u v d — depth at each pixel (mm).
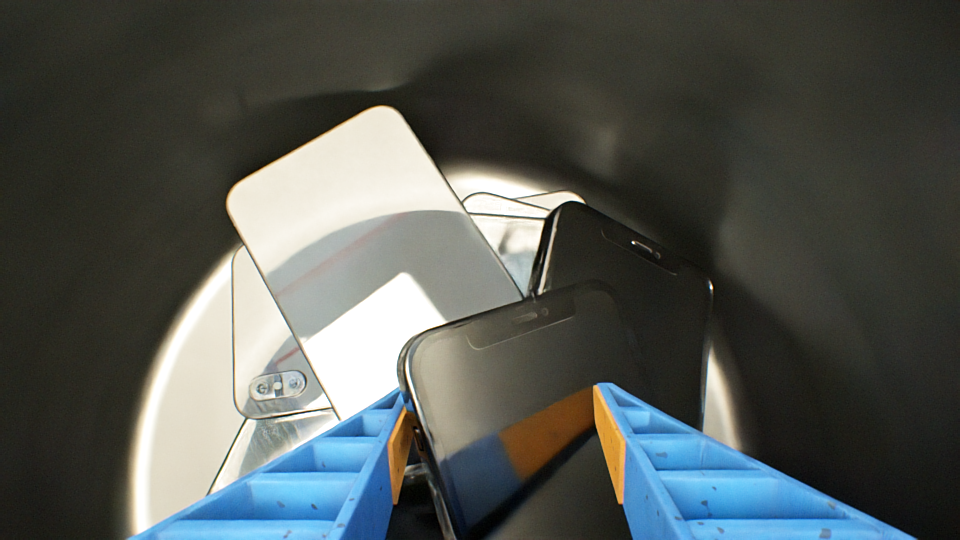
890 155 111
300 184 182
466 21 157
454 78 181
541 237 163
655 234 205
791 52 116
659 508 85
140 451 215
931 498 124
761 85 127
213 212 209
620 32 141
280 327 198
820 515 85
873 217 122
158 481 212
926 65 97
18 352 171
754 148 141
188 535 82
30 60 134
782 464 177
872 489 140
